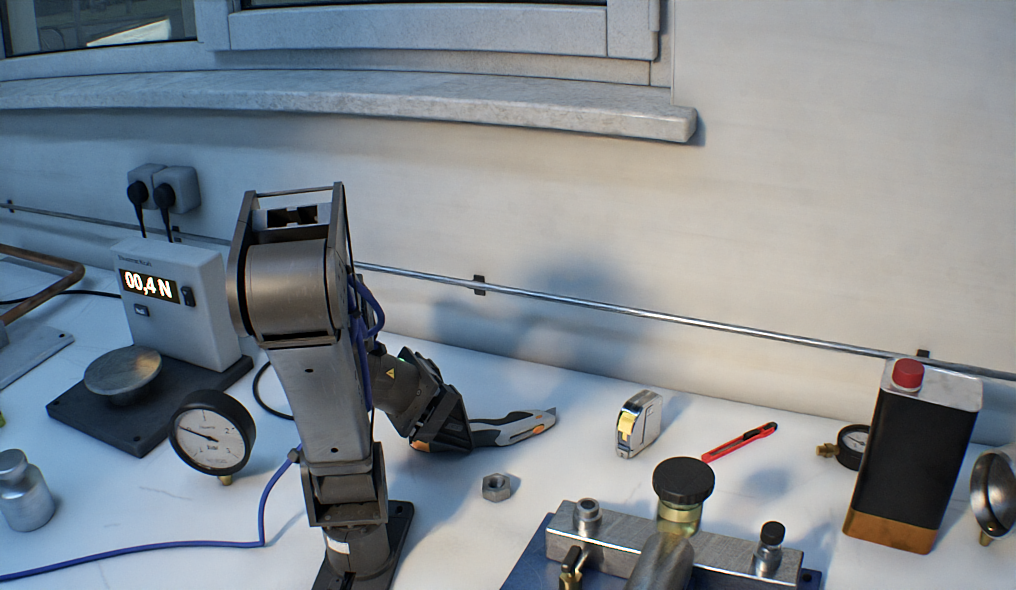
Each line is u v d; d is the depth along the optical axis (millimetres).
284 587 776
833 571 760
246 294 537
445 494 909
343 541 752
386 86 1060
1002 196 791
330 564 785
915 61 776
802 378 998
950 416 689
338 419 679
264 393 1102
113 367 1046
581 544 764
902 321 908
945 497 723
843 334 949
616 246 1031
